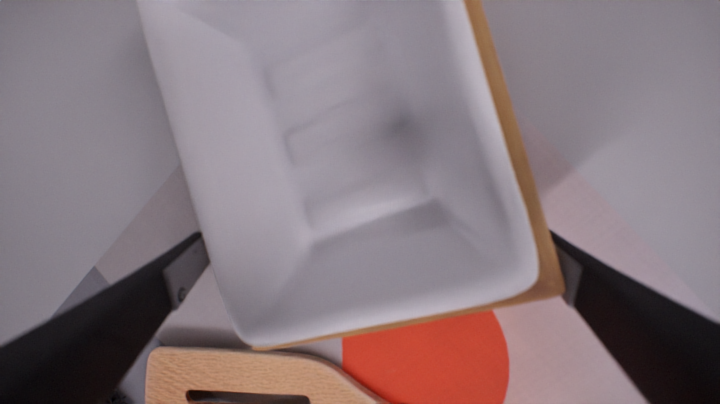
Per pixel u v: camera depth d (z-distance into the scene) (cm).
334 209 12.1
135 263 18.0
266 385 15.6
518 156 9.3
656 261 11.9
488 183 8.5
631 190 12.0
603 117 12.0
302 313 10.4
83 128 18.3
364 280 10.6
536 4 12.3
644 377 6.9
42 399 5.7
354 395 14.7
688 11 11.2
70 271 19.5
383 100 11.3
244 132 12.1
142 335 8.2
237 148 11.7
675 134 11.6
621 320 7.5
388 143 11.7
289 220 12.6
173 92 10.7
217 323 17.0
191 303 17.3
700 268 11.7
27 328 20.9
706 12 11.0
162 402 16.9
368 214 12.0
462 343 13.9
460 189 9.9
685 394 6.0
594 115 12.1
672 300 7.3
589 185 12.2
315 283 11.4
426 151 11.3
